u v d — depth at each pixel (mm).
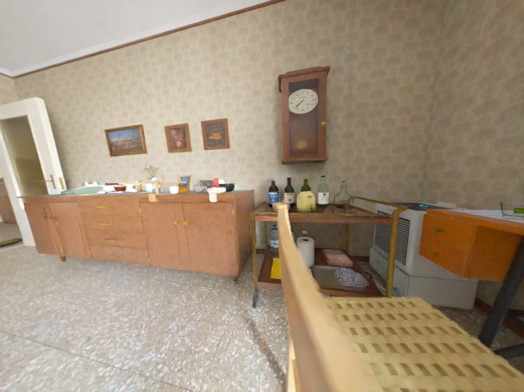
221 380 444
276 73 991
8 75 1473
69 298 791
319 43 914
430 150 869
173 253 825
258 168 1121
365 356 252
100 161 1437
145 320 649
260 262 1096
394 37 836
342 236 1072
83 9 991
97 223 919
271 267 847
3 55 1314
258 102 1045
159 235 826
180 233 796
